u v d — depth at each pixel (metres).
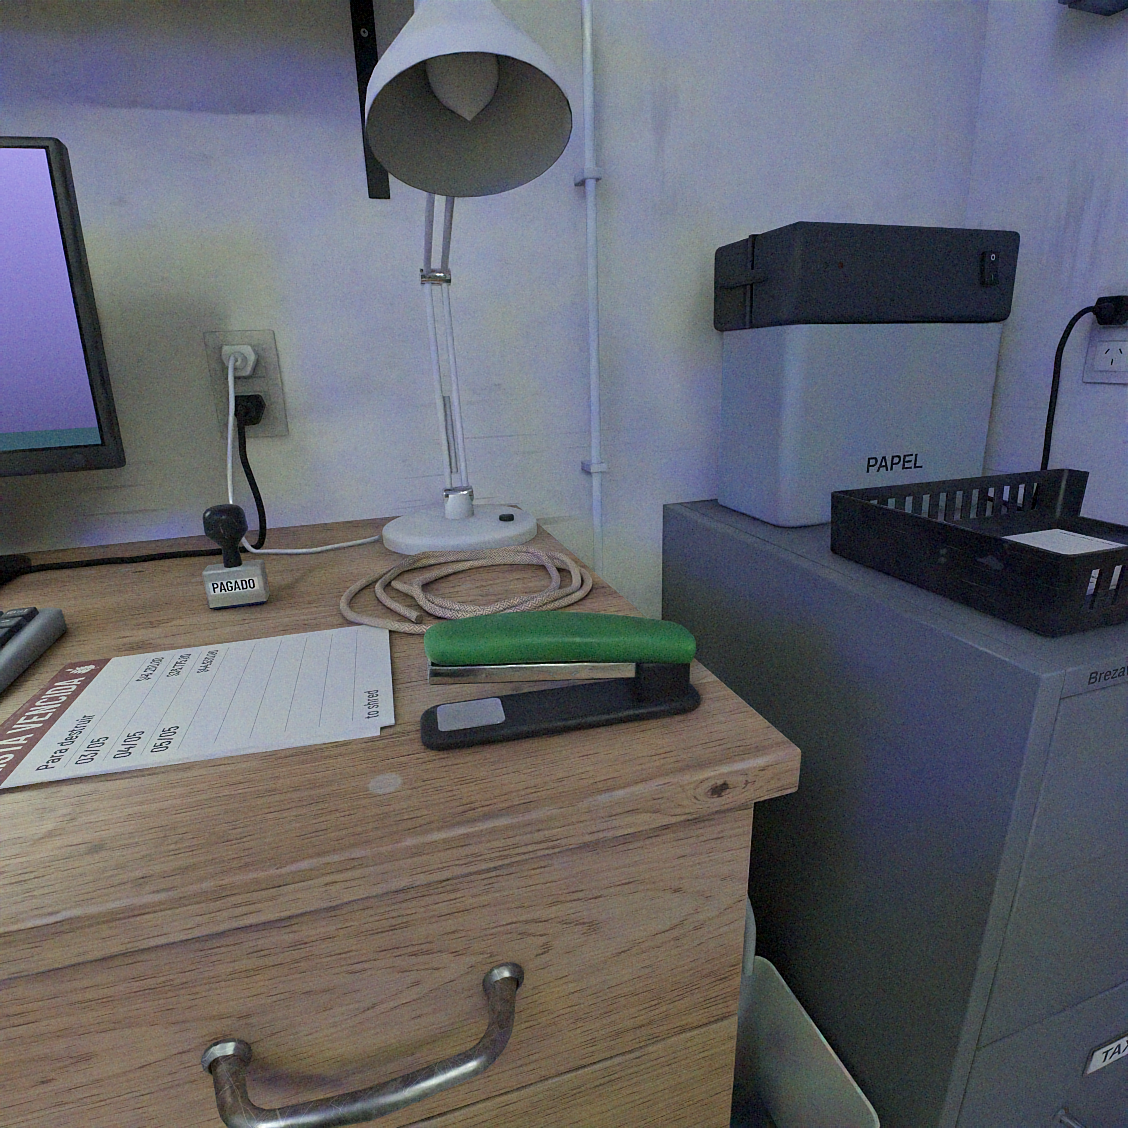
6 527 0.709
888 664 0.545
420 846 0.262
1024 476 0.747
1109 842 0.495
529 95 0.452
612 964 0.340
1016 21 0.849
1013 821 0.447
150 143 0.654
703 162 0.827
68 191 0.521
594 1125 0.373
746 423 0.826
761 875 0.791
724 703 0.355
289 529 0.780
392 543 0.670
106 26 0.617
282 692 0.377
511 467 0.863
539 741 0.326
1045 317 0.870
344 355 0.766
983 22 0.887
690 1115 0.398
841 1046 0.668
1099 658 0.432
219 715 0.353
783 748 0.312
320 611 0.511
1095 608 0.467
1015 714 0.435
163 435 0.732
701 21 0.779
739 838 0.342
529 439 0.860
